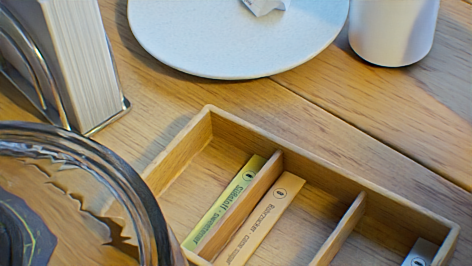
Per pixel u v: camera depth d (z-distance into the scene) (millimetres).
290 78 601
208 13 643
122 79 608
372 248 491
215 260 490
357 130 564
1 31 561
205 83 601
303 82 598
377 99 582
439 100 579
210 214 508
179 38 620
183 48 609
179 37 621
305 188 524
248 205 506
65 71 519
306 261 488
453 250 476
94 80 542
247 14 640
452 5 647
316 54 589
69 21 496
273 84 597
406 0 545
